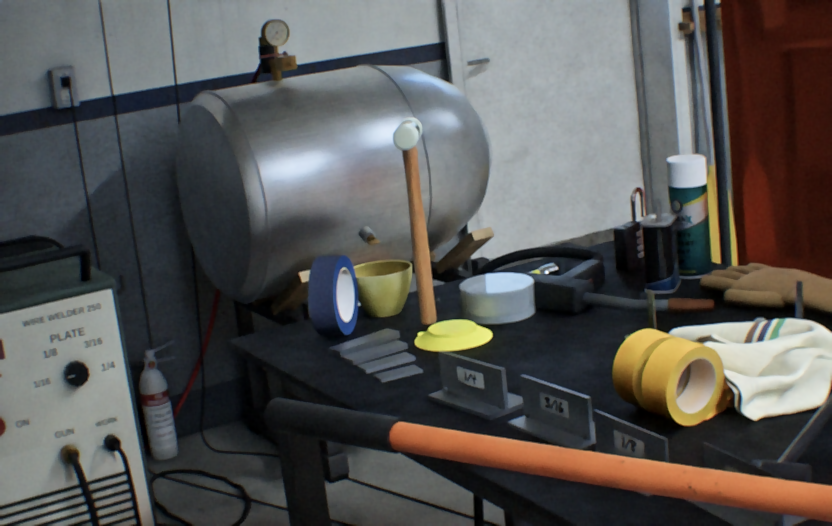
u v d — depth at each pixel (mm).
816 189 2689
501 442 1137
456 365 1603
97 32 3789
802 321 1554
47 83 3733
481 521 2320
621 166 5115
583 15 4915
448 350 1812
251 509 3514
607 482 1072
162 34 3895
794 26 2643
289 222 3444
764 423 1427
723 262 2969
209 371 4141
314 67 4177
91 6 3766
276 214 3419
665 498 1271
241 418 4224
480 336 1839
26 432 2760
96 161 3848
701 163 2000
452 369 1612
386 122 3601
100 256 3898
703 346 1435
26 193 3749
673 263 1970
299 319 3612
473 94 4712
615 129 5073
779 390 1461
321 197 3478
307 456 1972
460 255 3864
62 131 3779
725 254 2961
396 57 4326
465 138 3740
